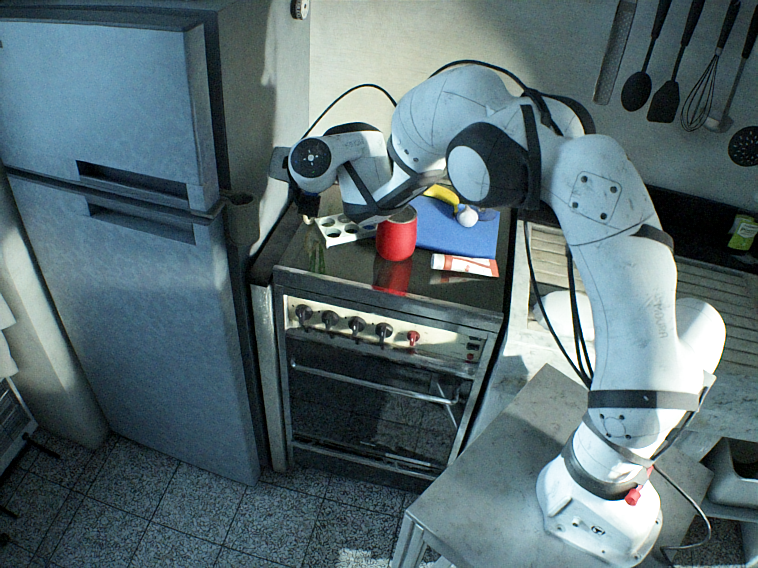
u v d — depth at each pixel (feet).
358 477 5.617
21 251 4.163
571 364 2.410
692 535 5.575
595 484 2.496
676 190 4.701
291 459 5.723
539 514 2.815
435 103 2.361
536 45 4.215
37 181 3.567
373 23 4.403
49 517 5.196
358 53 4.605
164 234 3.542
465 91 2.253
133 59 2.712
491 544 2.680
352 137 3.167
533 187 2.042
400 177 2.826
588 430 2.457
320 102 4.991
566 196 2.006
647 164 4.620
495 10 4.113
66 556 4.920
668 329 1.936
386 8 4.297
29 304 4.388
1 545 4.816
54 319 4.771
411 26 4.351
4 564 4.723
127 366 4.754
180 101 2.811
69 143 3.232
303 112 4.603
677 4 3.707
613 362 1.995
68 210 3.647
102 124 3.055
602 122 4.488
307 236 4.370
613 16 3.909
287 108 4.201
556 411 3.326
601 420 1.994
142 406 5.165
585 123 2.237
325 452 5.307
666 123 4.339
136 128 3.004
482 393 4.618
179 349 4.294
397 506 5.746
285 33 3.779
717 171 4.478
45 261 4.157
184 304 3.901
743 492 4.502
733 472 4.372
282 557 5.230
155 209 3.398
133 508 5.425
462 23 4.242
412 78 4.649
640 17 3.854
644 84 3.768
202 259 3.545
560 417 3.294
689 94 3.794
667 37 3.890
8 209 3.914
